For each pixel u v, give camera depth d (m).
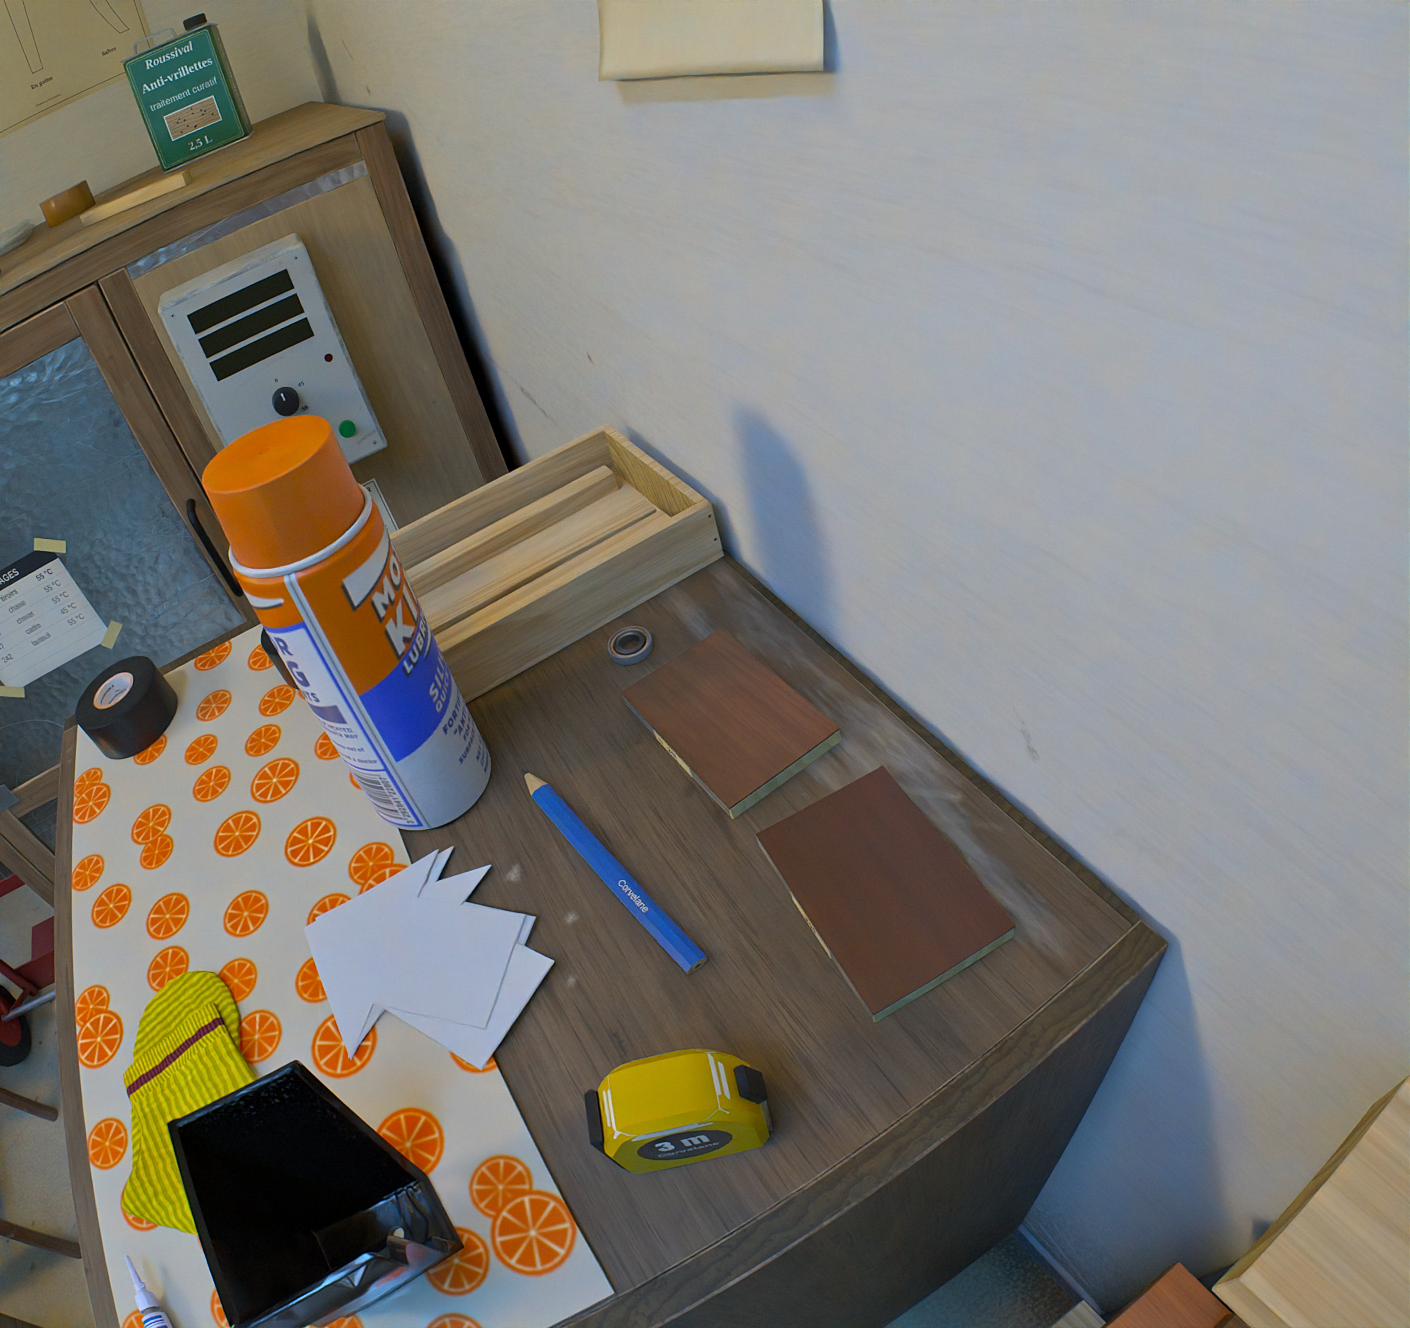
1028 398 0.314
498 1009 0.399
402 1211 0.313
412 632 0.454
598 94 0.509
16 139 1.358
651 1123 0.293
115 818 0.544
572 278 0.718
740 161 0.409
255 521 0.378
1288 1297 0.127
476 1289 0.286
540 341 0.908
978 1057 0.345
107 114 1.447
